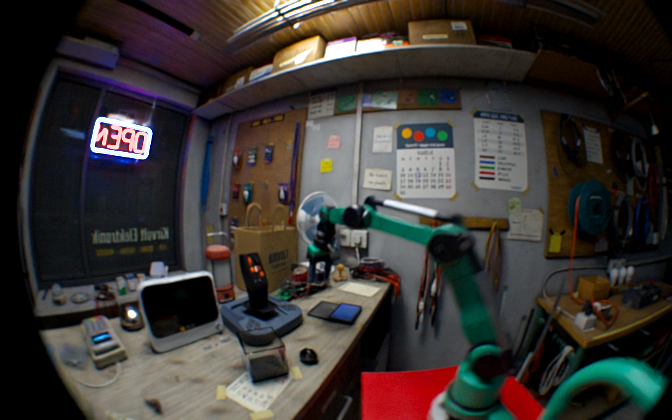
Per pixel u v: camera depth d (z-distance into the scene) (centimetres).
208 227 158.6
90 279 53.5
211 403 18.3
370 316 62.5
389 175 111.9
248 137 142.0
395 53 88.1
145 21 41.5
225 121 156.2
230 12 68.7
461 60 85.3
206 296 39.1
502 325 21.2
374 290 83.2
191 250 151.4
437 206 104.5
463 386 24.2
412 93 106.9
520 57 69.3
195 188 155.6
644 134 52.6
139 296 23.5
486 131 96.8
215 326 39.2
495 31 80.1
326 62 97.3
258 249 66.3
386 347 99.6
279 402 24.0
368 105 114.8
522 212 90.7
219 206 151.3
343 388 41.6
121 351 14.8
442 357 100.0
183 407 14.3
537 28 63.8
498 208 95.0
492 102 95.1
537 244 87.6
